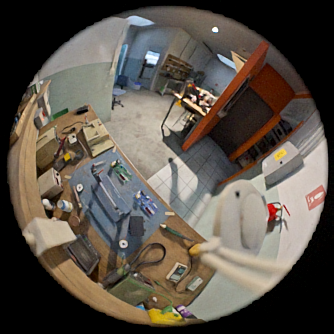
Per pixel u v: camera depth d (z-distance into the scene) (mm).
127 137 1782
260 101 1411
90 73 681
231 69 2870
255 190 143
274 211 374
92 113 691
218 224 103
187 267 388
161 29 1166
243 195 124
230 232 91
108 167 542
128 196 511
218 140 2928
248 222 92
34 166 86
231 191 128
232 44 812
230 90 961
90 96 1015
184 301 204
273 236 290
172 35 1311
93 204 405
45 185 229
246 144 2281
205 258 61
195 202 1645
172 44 1666
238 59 620
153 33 1403
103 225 375
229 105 1832
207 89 4581
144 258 361
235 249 78
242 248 78
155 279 297
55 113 659
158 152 1886
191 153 2246
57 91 458
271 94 1035
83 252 197
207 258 59
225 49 1325
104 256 286
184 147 2124
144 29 1267
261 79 993
